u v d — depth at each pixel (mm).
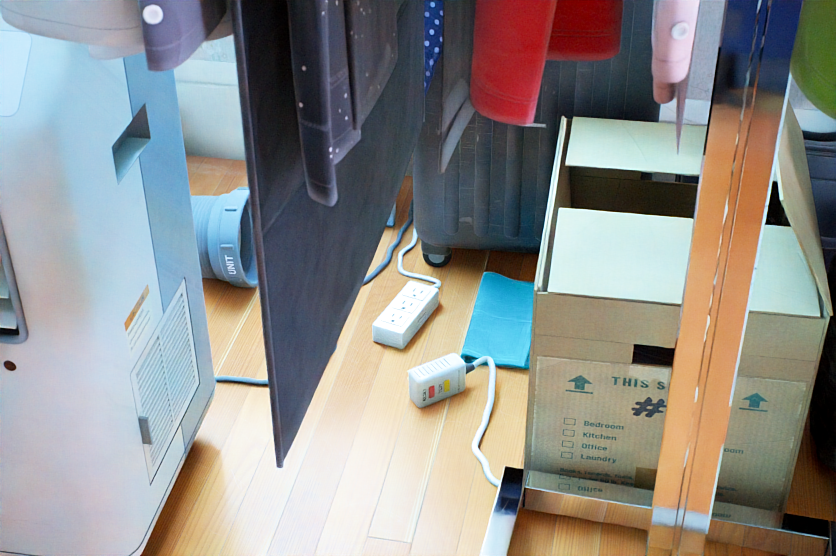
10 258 1171
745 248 1002
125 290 1317
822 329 1389
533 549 1526
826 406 1571
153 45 670
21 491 1363
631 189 1816
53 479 1342
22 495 1366
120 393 1330
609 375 1477
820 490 1605
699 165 1630
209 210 1926
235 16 698
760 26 897
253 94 738
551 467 1578
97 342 1258
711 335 1060
